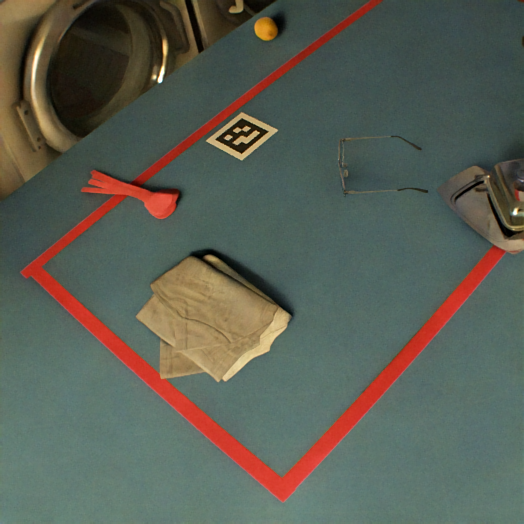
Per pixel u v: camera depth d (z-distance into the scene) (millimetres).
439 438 931
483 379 974
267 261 1178
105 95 2041
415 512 872
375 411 975
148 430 1015
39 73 1572
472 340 1018
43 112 1627
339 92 1425
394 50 1487
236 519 908
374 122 1350
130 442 1007
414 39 1502
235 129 1404
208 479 951
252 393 1027
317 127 1367
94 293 1197
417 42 1494
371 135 1328
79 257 1256
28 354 1138
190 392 1045
